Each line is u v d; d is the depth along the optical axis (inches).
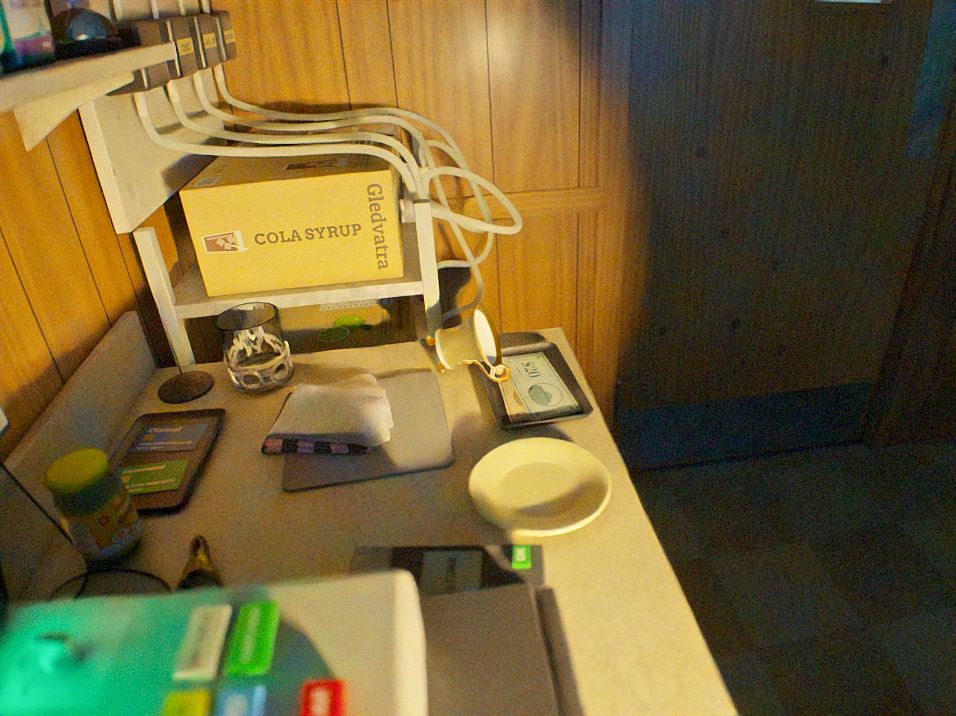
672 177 61.54
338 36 49.98
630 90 55.23
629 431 77.07
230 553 24.30
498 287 63.35
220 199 34.32
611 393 71.21
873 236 67.83
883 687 53.43
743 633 59.70
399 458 28.81
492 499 25.80
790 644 58.22
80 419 28.23
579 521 24.13
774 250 67.12
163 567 23.70
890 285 71.46
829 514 72.55
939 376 77.72
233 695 11.75
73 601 14.00
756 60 56.70
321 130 46.81
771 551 68.37
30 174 26.92
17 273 25.58
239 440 30.67
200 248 35.54
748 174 62.36
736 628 60.25
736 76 57.26
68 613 13.64
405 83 52.57
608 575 22.78
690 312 69.69
